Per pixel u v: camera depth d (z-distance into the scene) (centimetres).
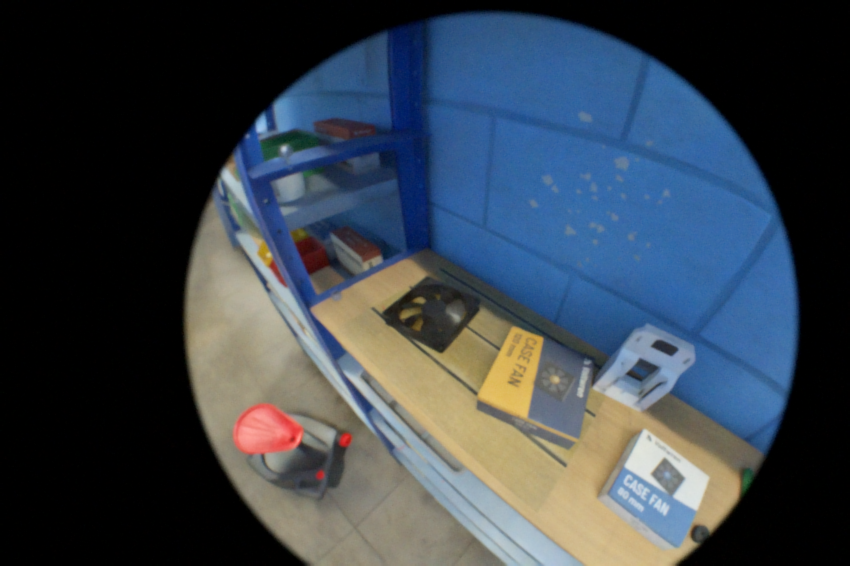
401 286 51.6
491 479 30.0
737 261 28.1
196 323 160.7
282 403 133.3
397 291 50.5
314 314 45.5
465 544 101.0
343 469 113.9
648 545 25.6
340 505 105.2
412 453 76.2
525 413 31.5
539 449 32.6
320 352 102.4
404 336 42.9
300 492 93.9
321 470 99.3
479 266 58.6
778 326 27.6
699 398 40.7
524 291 53.9
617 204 34.1
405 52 36.8
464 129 42.3
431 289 49.4
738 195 24.7
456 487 45.8
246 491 99.4
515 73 32.2
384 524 102.8
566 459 32.0
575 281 45.0
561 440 31.6
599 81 27.1
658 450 30.2
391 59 36.1
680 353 29.9
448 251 62.8
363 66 47.0
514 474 30.3
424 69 39.8
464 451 31.9
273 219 36.5
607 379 36.4
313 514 100.6
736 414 37.3
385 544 97.5
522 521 42.8
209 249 223.3
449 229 58.4
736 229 26.5
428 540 100.7
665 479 27.8
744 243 26.6
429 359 40.3
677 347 29.7
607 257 39.1
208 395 127.5
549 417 31.5
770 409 32.7
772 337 28.8
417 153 48.8
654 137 27.1
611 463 32.2
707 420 37.0
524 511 27.9
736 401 36.4
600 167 32.9
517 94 33.8
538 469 30.9
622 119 28.1
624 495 26.5
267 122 84.0
